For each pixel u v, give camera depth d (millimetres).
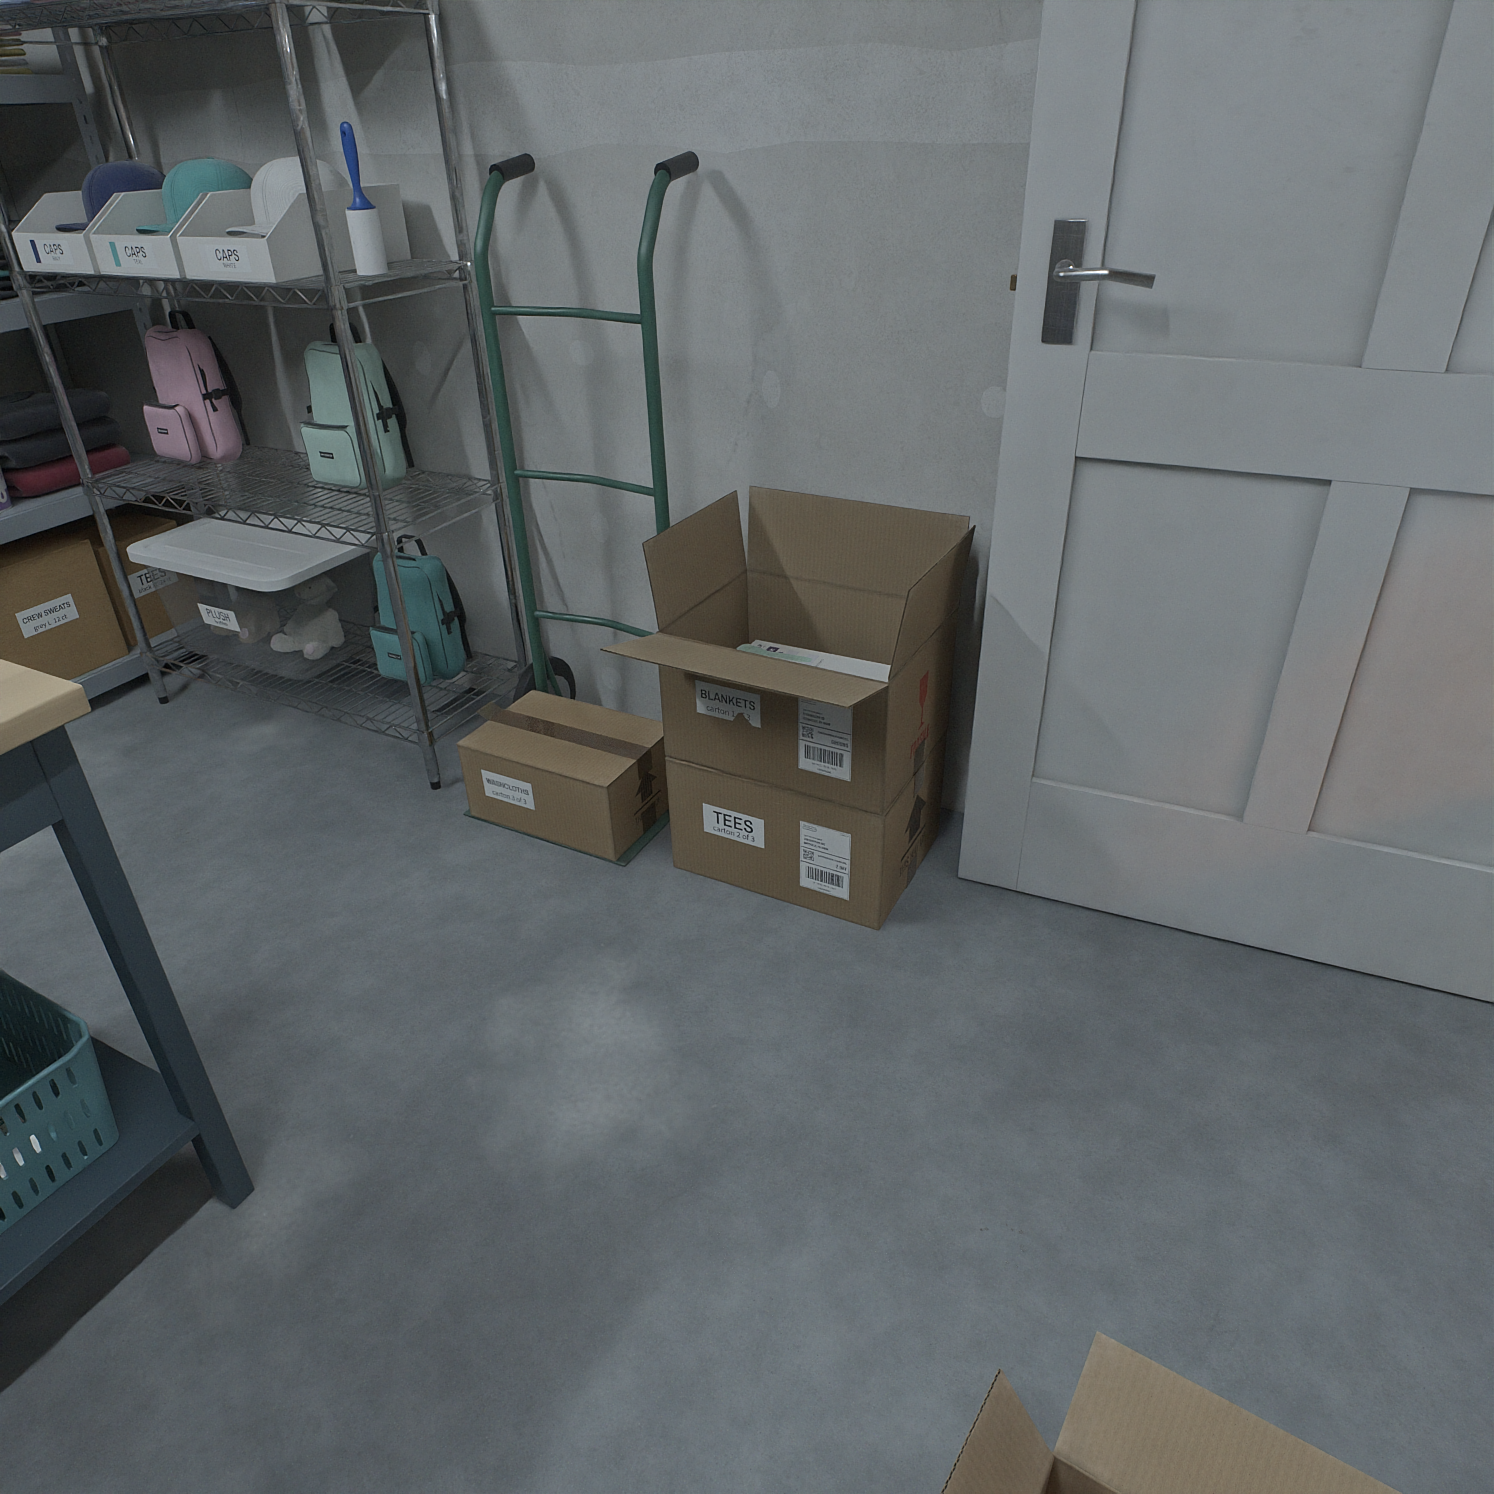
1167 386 1391
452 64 1866
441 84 1818
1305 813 1595
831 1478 1085
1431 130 1158
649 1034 1620
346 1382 1180
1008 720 1723
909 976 1714
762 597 1973
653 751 2019
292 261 1802
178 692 2638
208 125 2185
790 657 1896
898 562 1816
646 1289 1268
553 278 1974
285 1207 1375
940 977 1710
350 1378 1184
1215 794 1654
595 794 1921
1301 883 1652
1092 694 1657
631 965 1753
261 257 1771
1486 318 1230
